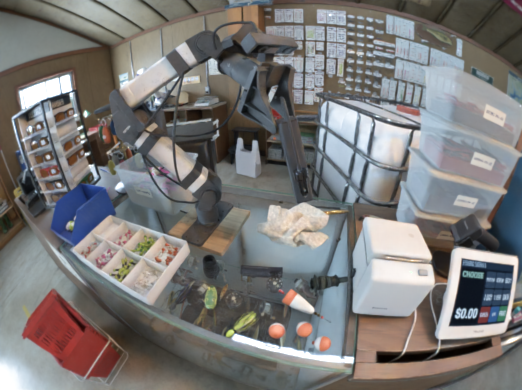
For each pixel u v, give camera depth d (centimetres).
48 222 62.6
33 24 114.7
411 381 27.5
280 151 297.9
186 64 35.6
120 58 310.7
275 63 35.0
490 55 114.4
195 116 316.1
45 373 53.7
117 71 329.3
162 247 54.7
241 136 335.5
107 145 332.0
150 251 49.8
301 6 197.5
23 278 116.6
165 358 94.5
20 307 88.7
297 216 61.4
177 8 218.3
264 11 214.4
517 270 21.1
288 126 34.3
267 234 57.1
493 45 96.2
